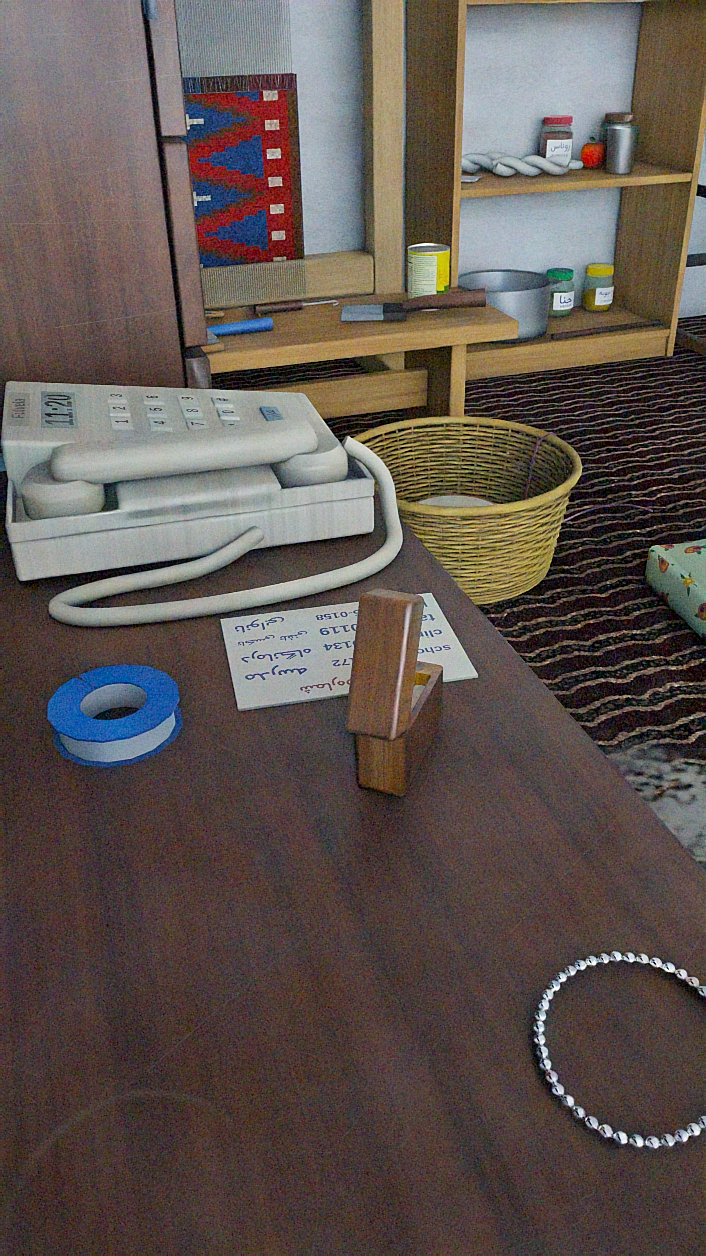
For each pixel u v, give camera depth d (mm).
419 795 374
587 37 2410
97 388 631
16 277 657
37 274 660
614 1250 236
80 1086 275
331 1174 253
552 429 2140
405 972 305
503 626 1465
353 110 2327
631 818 361
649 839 352
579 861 343
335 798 373
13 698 432
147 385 719
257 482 525
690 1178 250
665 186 2441
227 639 467
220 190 2150
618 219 2667
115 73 618
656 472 1933
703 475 1916
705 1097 269
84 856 350
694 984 295
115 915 327
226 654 459
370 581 514
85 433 559
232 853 350
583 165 2482
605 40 2426
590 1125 259
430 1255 236
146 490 519
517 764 388
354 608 488
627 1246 237
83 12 597
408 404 1914
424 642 461
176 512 516
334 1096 271
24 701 430
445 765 388
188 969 308
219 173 2133
